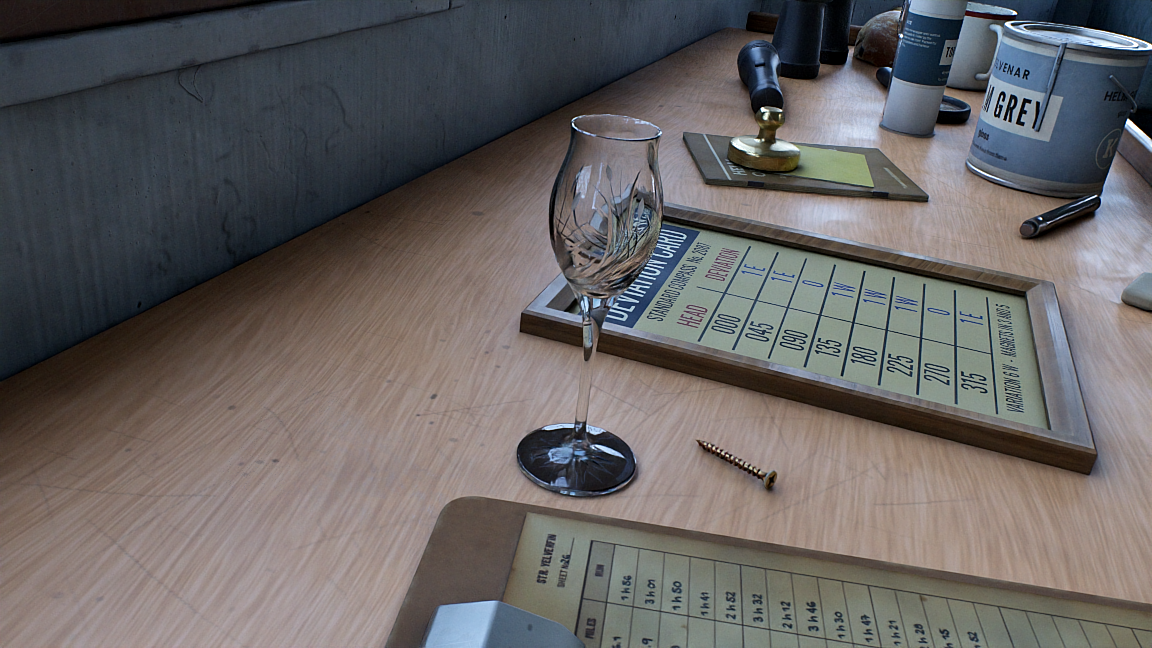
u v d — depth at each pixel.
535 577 0.316
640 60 1.074
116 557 0.311
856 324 0.517
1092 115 0.751
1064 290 0.602
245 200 0.515
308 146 0.554
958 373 0.477
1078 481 0.408
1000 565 0.353
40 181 0.394
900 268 0.591
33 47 0.365
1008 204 0.752
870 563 0.342
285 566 0.315
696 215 0.625
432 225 0.593
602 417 0.416
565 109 0.876
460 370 0.439
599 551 0.330
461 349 0.457
